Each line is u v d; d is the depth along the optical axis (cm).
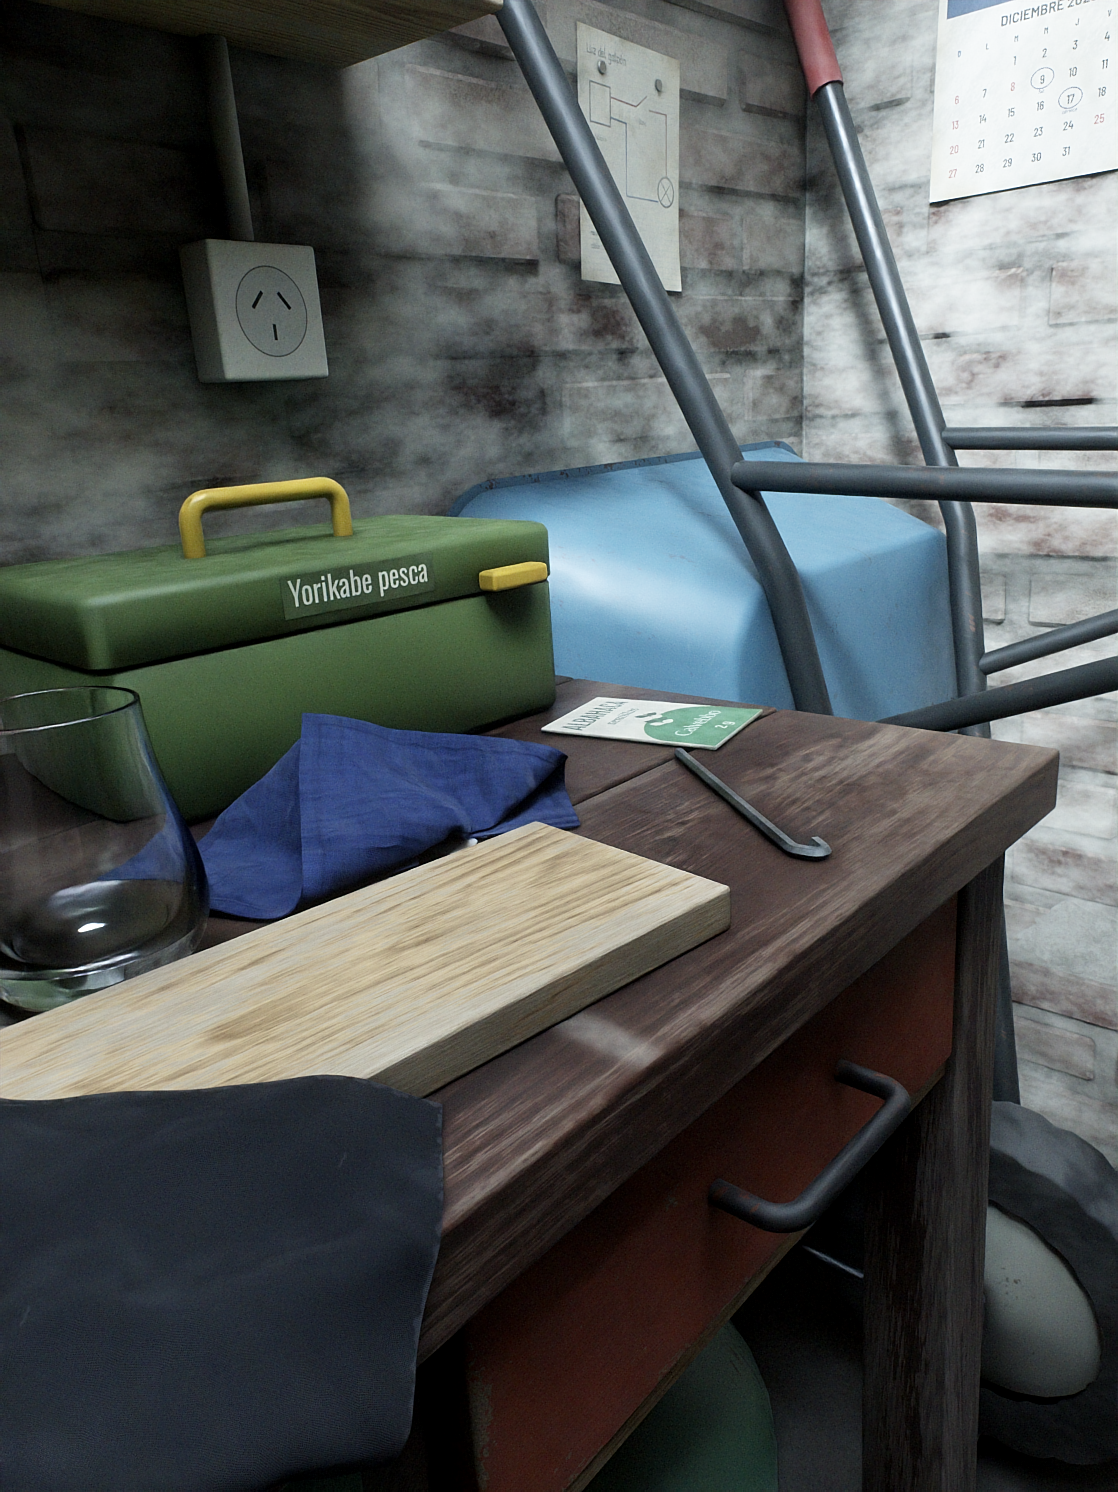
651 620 88.3
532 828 48.8
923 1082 58.7
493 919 40.5
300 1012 35.1
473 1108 32.8
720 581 88.7
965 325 120.1
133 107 70.9
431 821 49.5
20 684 59.7
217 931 45.3
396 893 43.2
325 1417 24.2
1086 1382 105.0
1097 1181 100.3
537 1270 35.5
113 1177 27.8
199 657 55.6
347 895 43.3
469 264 93.1
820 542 100.3
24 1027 35.4
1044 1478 113.8
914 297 123.1
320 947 39.3
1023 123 111.8
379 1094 31.4
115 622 52.2
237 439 78.8
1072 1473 114.2
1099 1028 131.7
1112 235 109.4
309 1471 23.7
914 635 109.8
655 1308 41.4
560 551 91.0
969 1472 73.9
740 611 87.1
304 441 82.8
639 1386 41.3
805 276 131.2
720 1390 72.0
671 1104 35.7
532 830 48.6
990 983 63.6
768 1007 39.6
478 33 89.4
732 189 117.9
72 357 69.6
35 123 66.8
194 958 39.1
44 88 66.9
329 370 84.3
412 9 68.9
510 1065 34.8
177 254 74.3
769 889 45.6
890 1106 47.1
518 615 70.1
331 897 47.7
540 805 56.1
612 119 102.1
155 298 73.0
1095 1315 102.5
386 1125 30.9
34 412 68.6
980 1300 70.7
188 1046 33.7
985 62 112.6
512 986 35.8
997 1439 111.7
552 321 100.6
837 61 114.6
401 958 38.1
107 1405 23.0
